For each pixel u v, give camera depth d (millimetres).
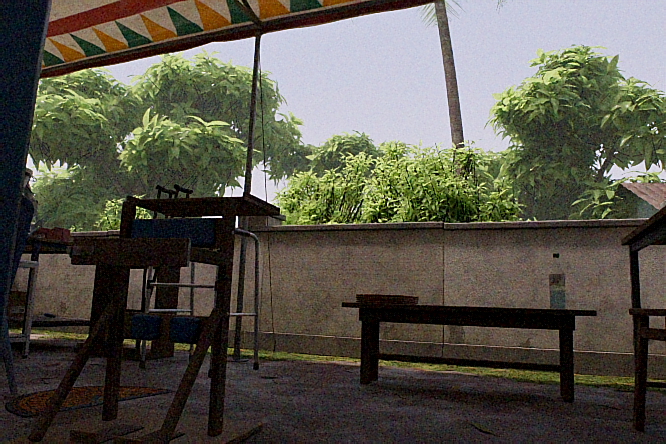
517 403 2274
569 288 3423
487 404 2234
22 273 5476
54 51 4557
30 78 76
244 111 20543
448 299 3717
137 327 1597
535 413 2064
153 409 1789
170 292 3535
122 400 2010
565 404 2271
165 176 17372
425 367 3493
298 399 2210
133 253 1391
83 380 2429
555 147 15069
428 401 2266
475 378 3035
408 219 5726
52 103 14854
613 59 14873
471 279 3679
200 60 20496
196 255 1392
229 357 3656
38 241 3423
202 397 2165
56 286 5242
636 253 2088
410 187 5727
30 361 2958
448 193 5498
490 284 3623
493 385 2783
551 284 2501
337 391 2444
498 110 15598
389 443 1563
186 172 17369
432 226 3834
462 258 3728
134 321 1604
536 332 3456
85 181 16459
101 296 3686
